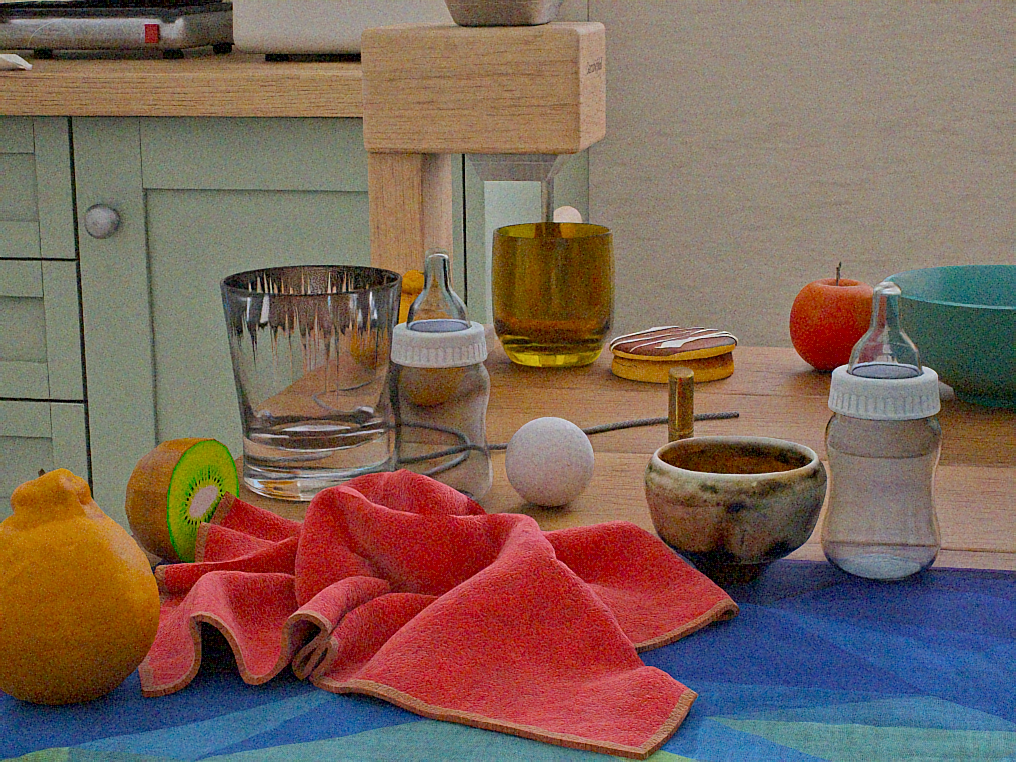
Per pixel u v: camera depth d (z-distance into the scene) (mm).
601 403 1184
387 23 2018
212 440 876
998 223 2374
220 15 2230
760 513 809
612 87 2435
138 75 1902
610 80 2434
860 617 799
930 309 1131
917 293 1231
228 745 675
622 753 663
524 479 949
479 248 1910
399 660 720
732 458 875
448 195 1307
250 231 1962
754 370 1270
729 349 1247
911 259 2404
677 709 690
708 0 2390
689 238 2454
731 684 729
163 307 1997
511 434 1111
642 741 671
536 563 745
